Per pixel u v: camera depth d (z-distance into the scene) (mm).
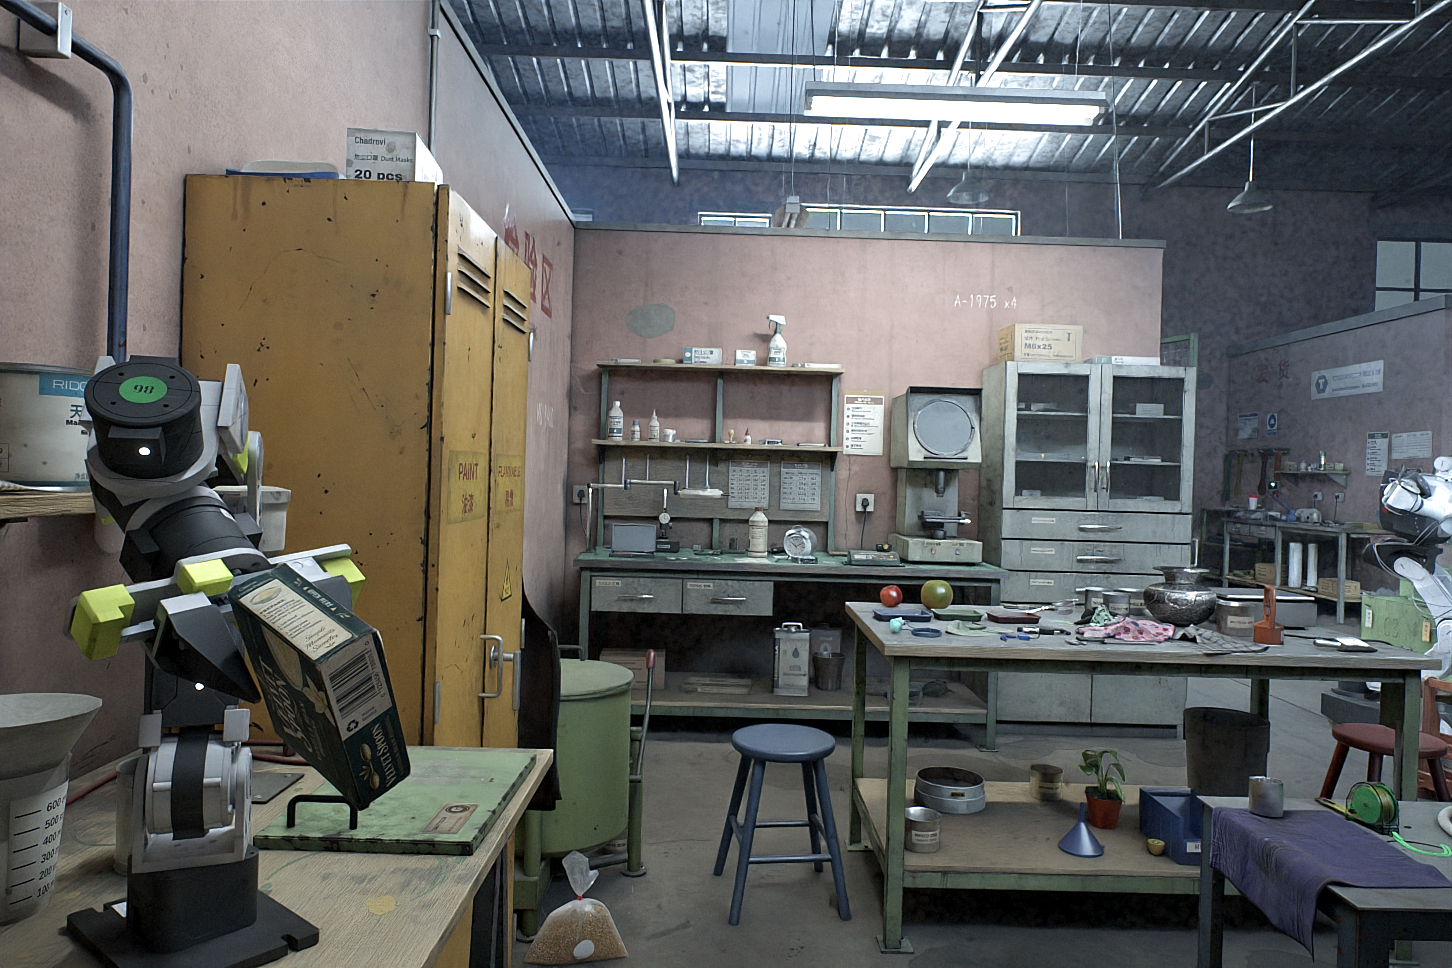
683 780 3630
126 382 538
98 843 954
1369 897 1055
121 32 1204
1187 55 9411
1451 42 9153
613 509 4716
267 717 1353
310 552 604
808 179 11696
